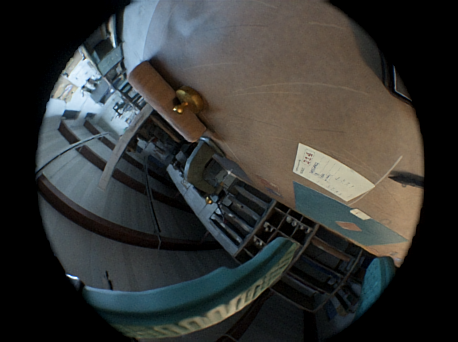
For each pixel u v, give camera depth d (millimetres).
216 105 201
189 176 457
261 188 617
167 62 130
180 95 197
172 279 1232
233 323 685
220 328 515
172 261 1693
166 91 199
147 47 89
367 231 122
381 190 56
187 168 445
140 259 1147
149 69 142
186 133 300
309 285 811
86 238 449
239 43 64
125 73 2035
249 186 2888
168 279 1175
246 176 599
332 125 83
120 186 2345
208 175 3842
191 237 3169
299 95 86
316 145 125
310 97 78
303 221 1835
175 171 5173
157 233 1829
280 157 222
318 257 1290
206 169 4053
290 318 788
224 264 2743
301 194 300
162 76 185
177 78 172
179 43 81
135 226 1758
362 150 66
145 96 188
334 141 95
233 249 2225
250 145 267
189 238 3036
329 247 1003
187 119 269
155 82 169
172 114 243
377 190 64
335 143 96
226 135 305
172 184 6337
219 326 558
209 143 430
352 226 179
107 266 482
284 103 109
